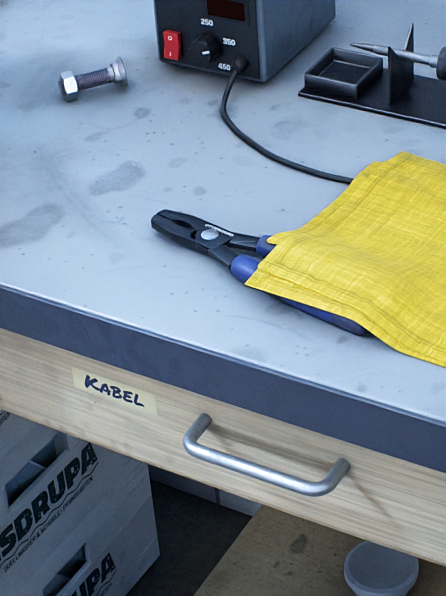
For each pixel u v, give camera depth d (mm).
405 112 1149
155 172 1107
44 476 1647
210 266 1000
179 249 1019
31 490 1629
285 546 1634
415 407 865
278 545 1636
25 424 1583
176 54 1221
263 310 955
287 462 1005
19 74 1260
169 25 1217
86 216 1063
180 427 1045
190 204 1066
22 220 1065
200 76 1231
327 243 986
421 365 897
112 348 969
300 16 1227
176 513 2028
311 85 1185
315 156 1110
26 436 1592
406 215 1026
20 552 1640
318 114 1163
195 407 1024
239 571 1607
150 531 1909
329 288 940
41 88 1235
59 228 1052
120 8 1358
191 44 1196
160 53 1240
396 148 1112
